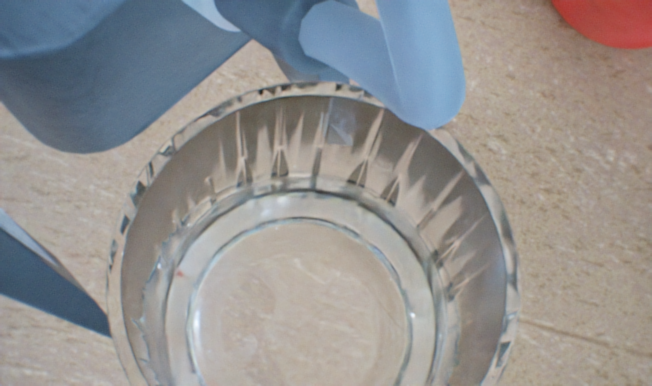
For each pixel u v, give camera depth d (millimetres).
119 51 175
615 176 491
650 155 491
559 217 490
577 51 492
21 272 288
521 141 491
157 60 181
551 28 493
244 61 492
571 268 490
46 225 489
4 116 490
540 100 492
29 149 490
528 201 490
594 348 489
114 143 188
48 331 488
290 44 152
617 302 489
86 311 305
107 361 487
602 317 489
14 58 168
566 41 493
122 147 490
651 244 490
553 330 489
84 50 170
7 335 488
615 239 490
